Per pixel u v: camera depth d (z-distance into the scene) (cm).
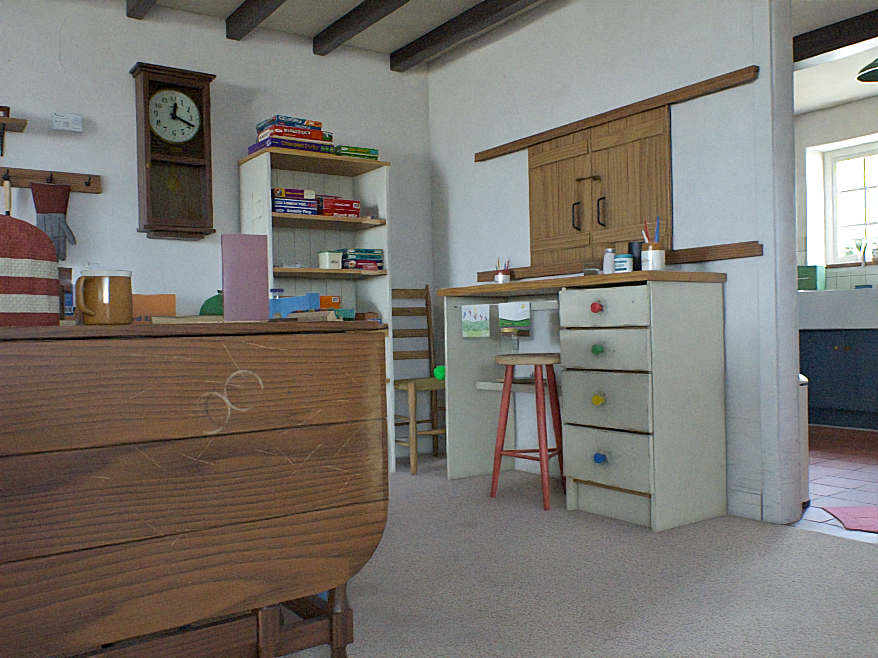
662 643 175.5
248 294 144.6
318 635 154.7
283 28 392.0
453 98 427.7
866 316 482.6
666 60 310.5
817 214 585.6
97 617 122.7
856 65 470.0
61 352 120.0
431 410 434.2
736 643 174.6
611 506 288.9
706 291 284.1
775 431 274.0
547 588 213.7
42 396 118.5
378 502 152.2
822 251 589.2
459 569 232.1
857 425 499.9
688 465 277.3
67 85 337.9
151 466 127.6
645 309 266.2
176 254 364.1
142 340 127.0
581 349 291.4
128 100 352.4
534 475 373.4
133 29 353.9
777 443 273.6
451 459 366.7
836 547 245.6
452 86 428.2
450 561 240.1
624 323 274.0
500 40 393.9
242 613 200.0
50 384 119.1
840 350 501.3
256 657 147.2
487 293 344.2
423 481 365.0
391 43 416.1
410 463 381.4
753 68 274.0
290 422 141.7
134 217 353.5
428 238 446.2
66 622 120.1
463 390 371.1
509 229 391.4
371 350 151.6
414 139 441.2
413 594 211.3
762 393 277.8
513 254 389.3
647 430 266.7
